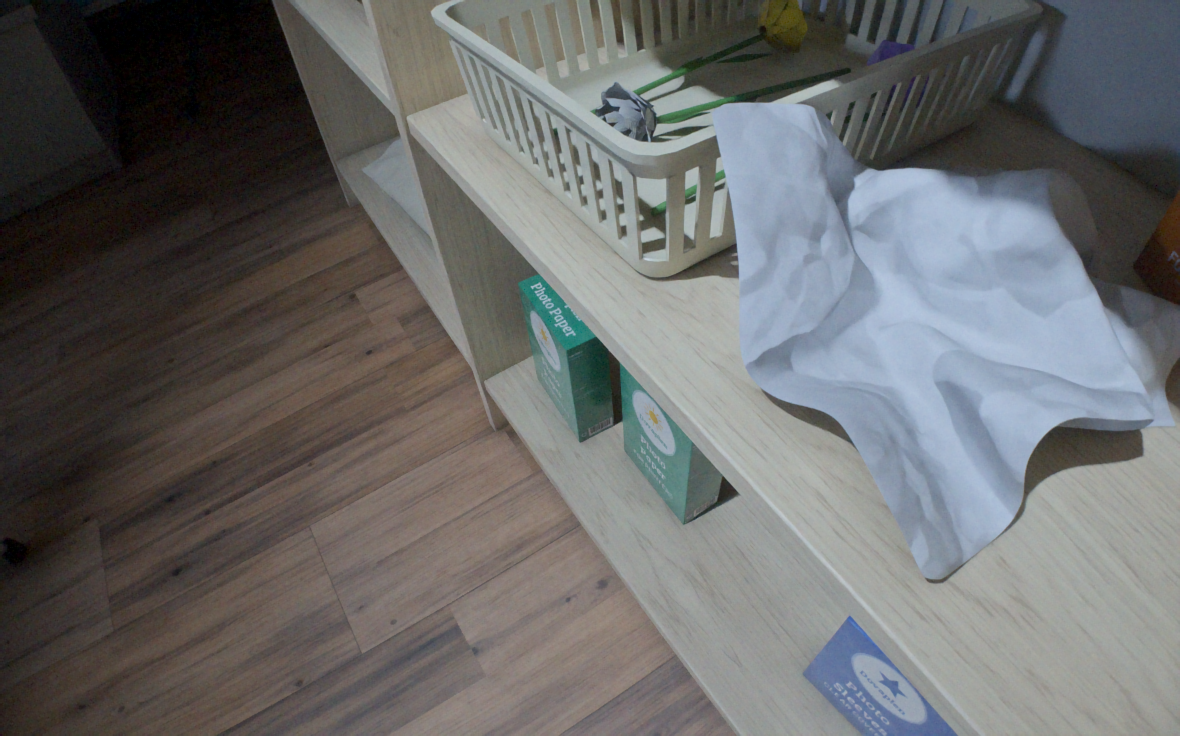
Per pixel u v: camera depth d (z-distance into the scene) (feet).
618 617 2.311
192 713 2.112
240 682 2.191
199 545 2.574
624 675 2.171
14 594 2.423
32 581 2.466
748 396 1.041
